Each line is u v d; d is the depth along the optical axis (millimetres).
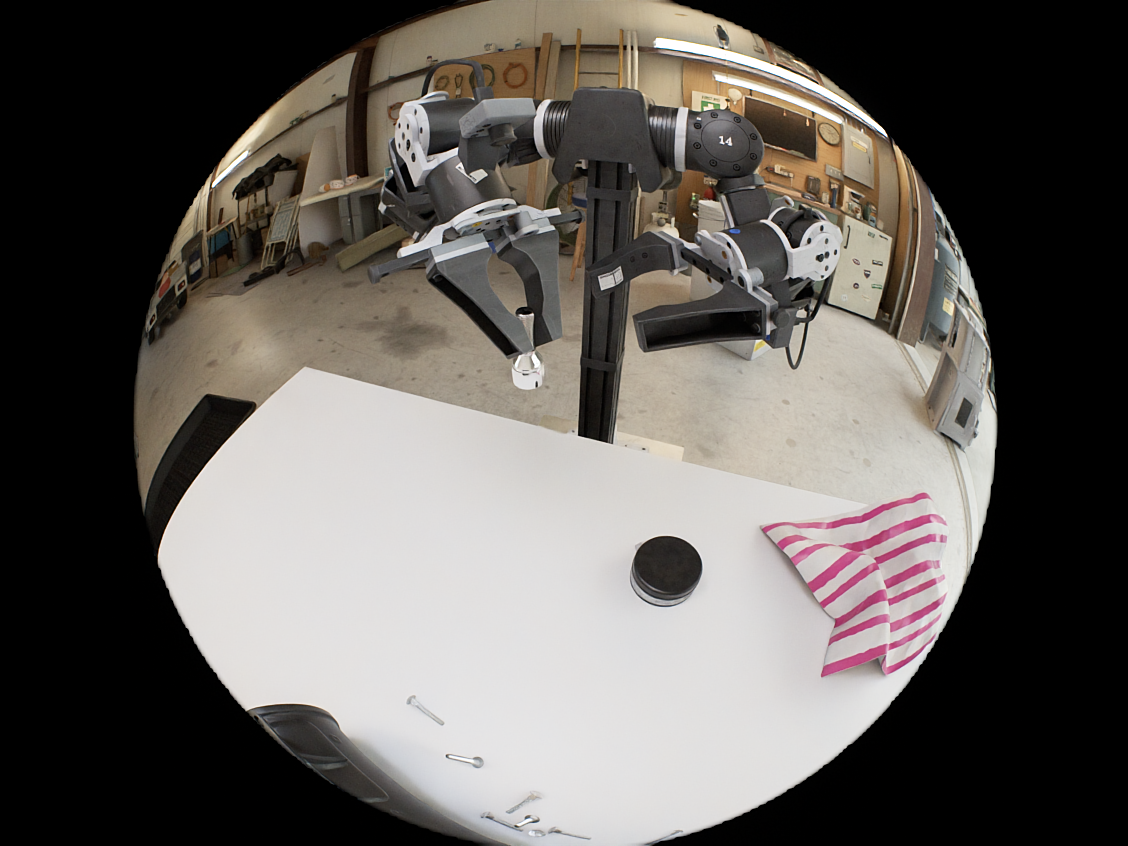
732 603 407
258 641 322
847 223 2501
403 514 497
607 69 2789
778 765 234
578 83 2976
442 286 271
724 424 1804
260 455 561
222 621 320
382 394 688
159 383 2134
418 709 309
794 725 274
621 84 2680
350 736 264
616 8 2102
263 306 3002
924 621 292
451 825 147
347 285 3141
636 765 271
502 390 1968
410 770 249
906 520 392
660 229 3096
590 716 317
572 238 3478
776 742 263
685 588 393
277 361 2219
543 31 2564
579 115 433
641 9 2025
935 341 2913
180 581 329
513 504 518
